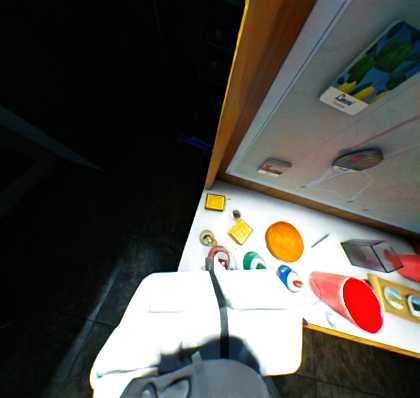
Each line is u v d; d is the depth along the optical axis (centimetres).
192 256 32.3
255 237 36.8
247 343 9.5
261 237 37.0
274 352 9.5
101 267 93.7
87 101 83.3
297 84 13.3
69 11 63.5
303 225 40.8
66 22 63.6
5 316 77.1
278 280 14.4
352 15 9.0
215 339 10.0
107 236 102.2
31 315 78.9
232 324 10.2
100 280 90.6
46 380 70.1
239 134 22.0
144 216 112.7
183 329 9.8
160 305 12.0
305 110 15.4
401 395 90.7
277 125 18.3
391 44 9.1
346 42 10.1
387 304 34.4
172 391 5.9
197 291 13.3
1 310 77.9
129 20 85.2
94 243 99.0
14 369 70.0
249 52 9.0
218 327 10.1
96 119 92.5
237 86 11.2
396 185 22.7
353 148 18.3
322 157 21.4
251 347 9.5
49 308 81.3
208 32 153.9
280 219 40.3
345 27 9.5
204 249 33.4
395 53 9.4
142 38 156.8
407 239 44.9
